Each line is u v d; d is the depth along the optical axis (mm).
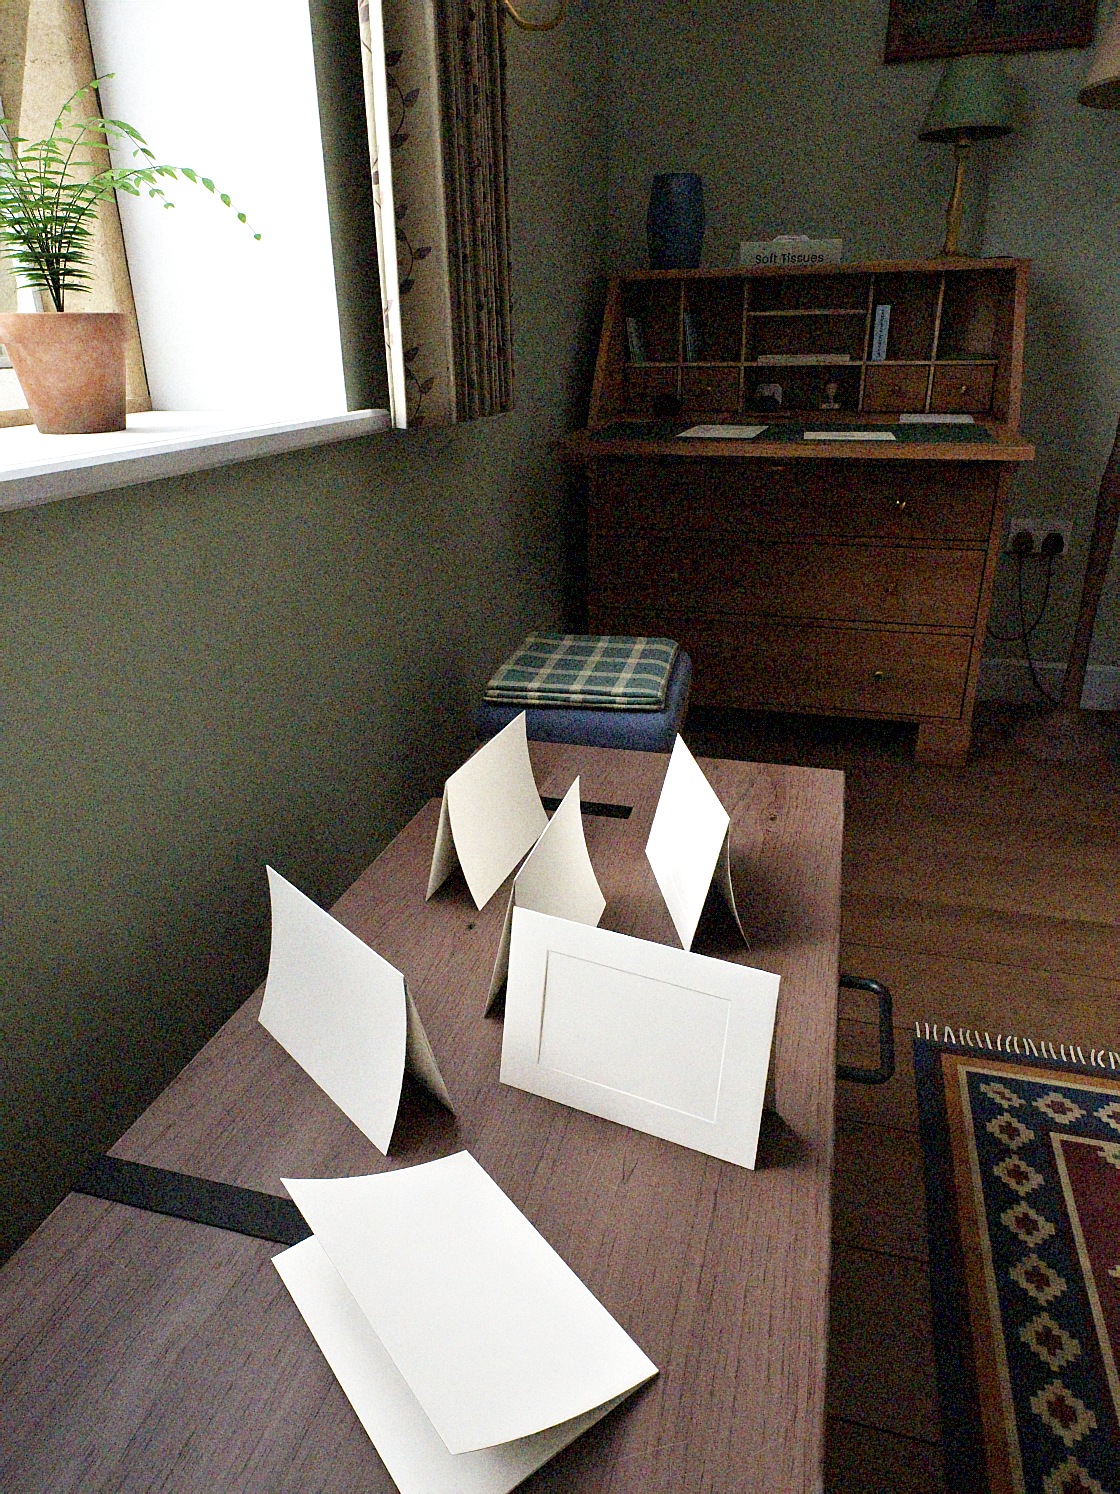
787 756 2335
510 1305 497
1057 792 2132
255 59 1152
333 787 1347
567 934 626
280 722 1200
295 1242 548
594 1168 596
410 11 1122
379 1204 541
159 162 1229
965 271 2138
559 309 2150
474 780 879
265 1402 468
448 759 1757
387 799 1522
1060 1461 866
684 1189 580
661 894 886
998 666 2614
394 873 928
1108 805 2071
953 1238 1080
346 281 1254
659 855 912
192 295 1284
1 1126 831
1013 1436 886
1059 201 2208
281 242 1225
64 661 851
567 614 2455
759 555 2207
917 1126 1244
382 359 1369
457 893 893
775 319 2426
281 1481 435
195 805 1050
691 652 2338
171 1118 640
